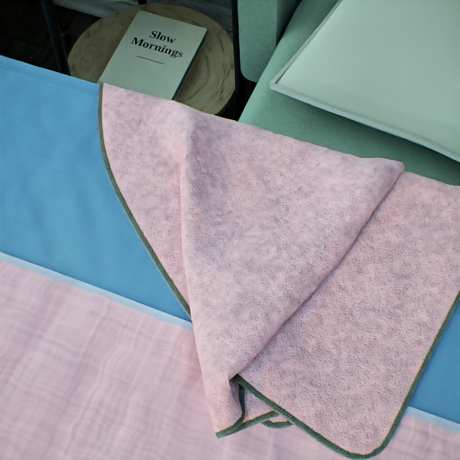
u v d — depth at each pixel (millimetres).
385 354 479
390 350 480
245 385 459
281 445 453
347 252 513
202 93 1330
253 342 456
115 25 1406
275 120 955
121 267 512
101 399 468
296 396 459
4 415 463
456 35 890
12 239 522
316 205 522
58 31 1138
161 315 493
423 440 454
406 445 453
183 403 466
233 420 444
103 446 454
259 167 546
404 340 483
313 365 472
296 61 934
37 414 464
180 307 497
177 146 542
